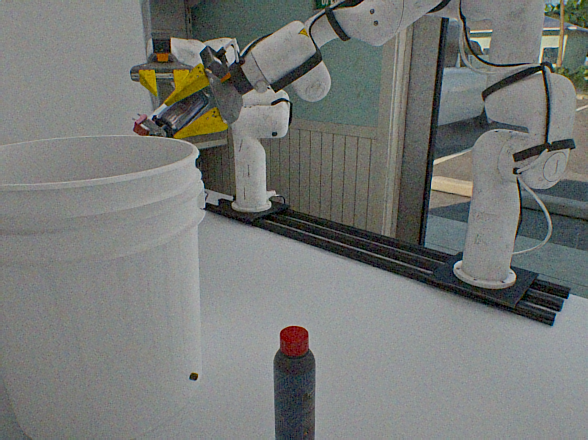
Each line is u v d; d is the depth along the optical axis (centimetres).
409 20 79.9
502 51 78.7
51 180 69.0
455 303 90.8
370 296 93.5
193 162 58.2
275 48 78.4
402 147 176.5
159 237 52.4
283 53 78.5
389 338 79.4
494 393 66.3
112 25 157.7
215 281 99.7
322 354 75.1
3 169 63.0
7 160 63.4
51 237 45.8
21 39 137.8
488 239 89.7
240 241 121.6
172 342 58.5
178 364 60.6
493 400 64.9
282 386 50.8
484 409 63.3
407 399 65.1
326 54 181.2
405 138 175.5
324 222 131.0
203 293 94.6
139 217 49.2
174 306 57.3
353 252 109.9
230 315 86.5
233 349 76.3
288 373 49.8
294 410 51.4
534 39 76.7
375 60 167.3
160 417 60.1
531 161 77.1
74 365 51.7
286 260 110.1
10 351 52.2
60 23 145.0
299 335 50.5
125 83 166.1
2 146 62.6
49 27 142.8
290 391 50.6
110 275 49.4
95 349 51.7
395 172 178.4
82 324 50.1
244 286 97.5
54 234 44.8
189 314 61.2
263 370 71.2
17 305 48.7
